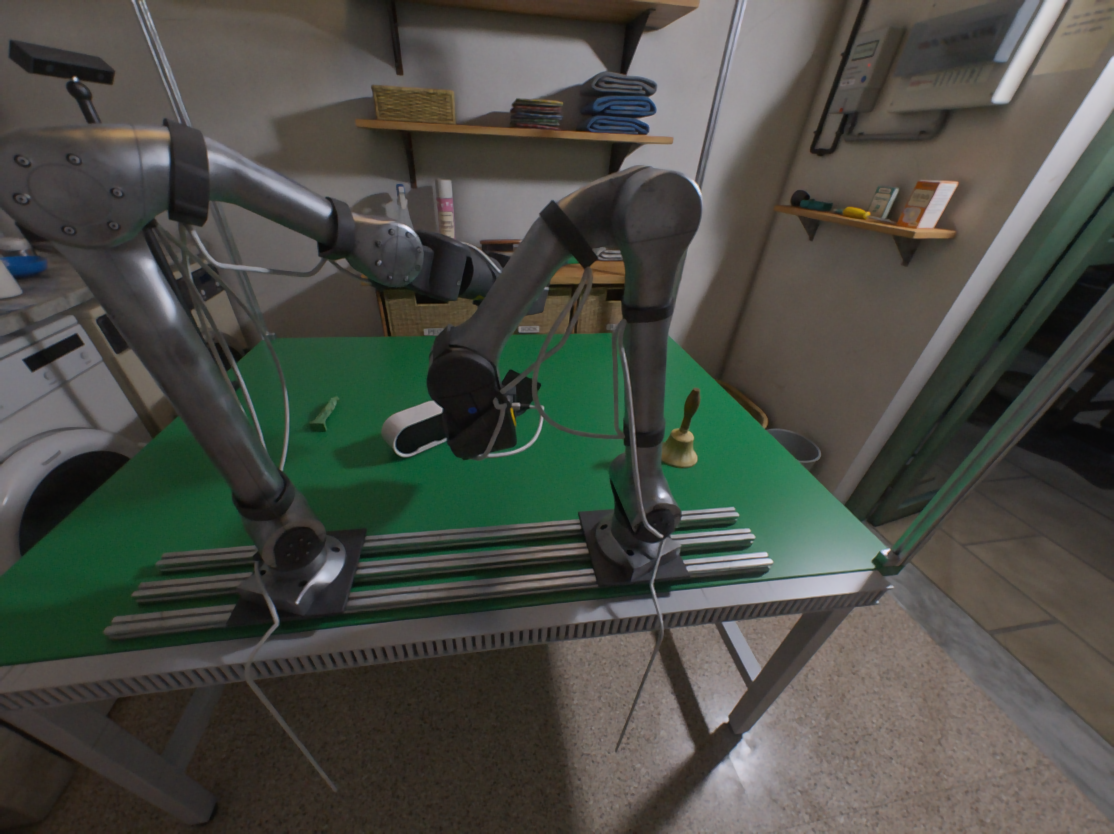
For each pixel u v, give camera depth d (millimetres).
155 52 851
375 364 1109
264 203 339
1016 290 1103
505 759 970
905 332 1278
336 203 381
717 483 760
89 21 1143
